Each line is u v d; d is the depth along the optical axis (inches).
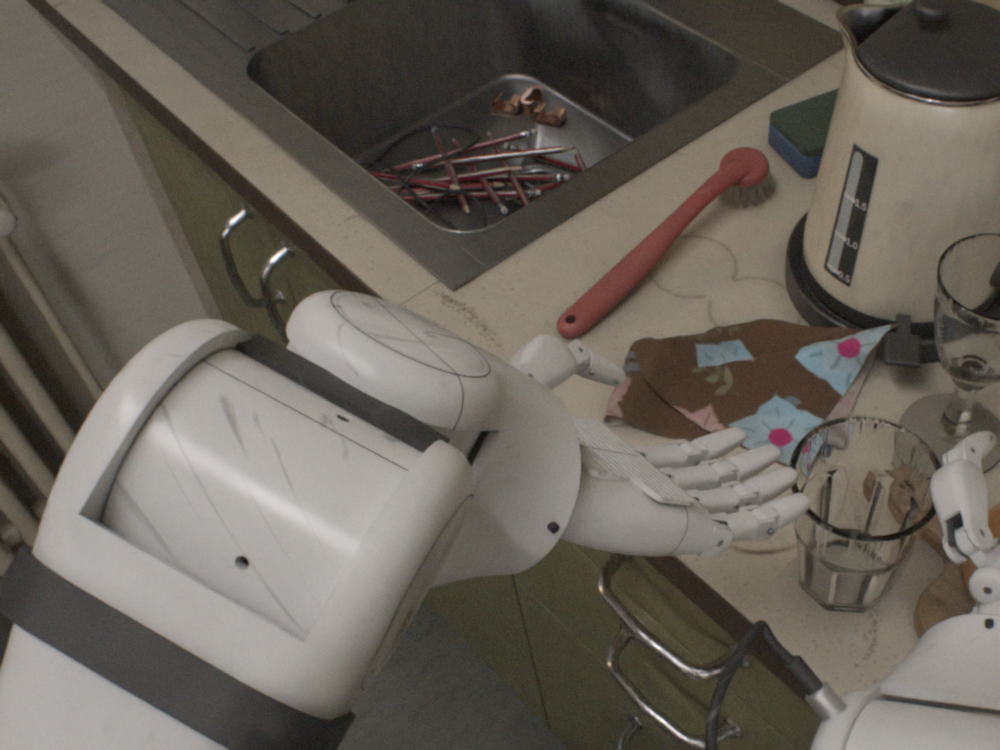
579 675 47.85
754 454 22.89
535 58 53.12
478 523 15.89
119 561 10.98
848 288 32.21
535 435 15.96
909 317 31.88
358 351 13.64
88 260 63.47
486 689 65.77
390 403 13.68
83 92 57.34
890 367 32.86
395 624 12.25
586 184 38.30
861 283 31.78
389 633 12.13
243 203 45.16
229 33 45.79
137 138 59.54
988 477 30.33
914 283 31.09
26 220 59.29
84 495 11.04
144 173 61.12
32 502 70.65
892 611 28.01
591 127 51.59
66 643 10.74
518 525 16.45
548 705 56.14
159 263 67.06
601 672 44.88
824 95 38.93
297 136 40.82
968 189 28.87
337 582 11.40
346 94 48.68
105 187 61.52
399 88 50.47
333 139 49.56
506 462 15.56
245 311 57.24
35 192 58.72
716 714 15.91
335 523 11.47
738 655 16.45
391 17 48.00
